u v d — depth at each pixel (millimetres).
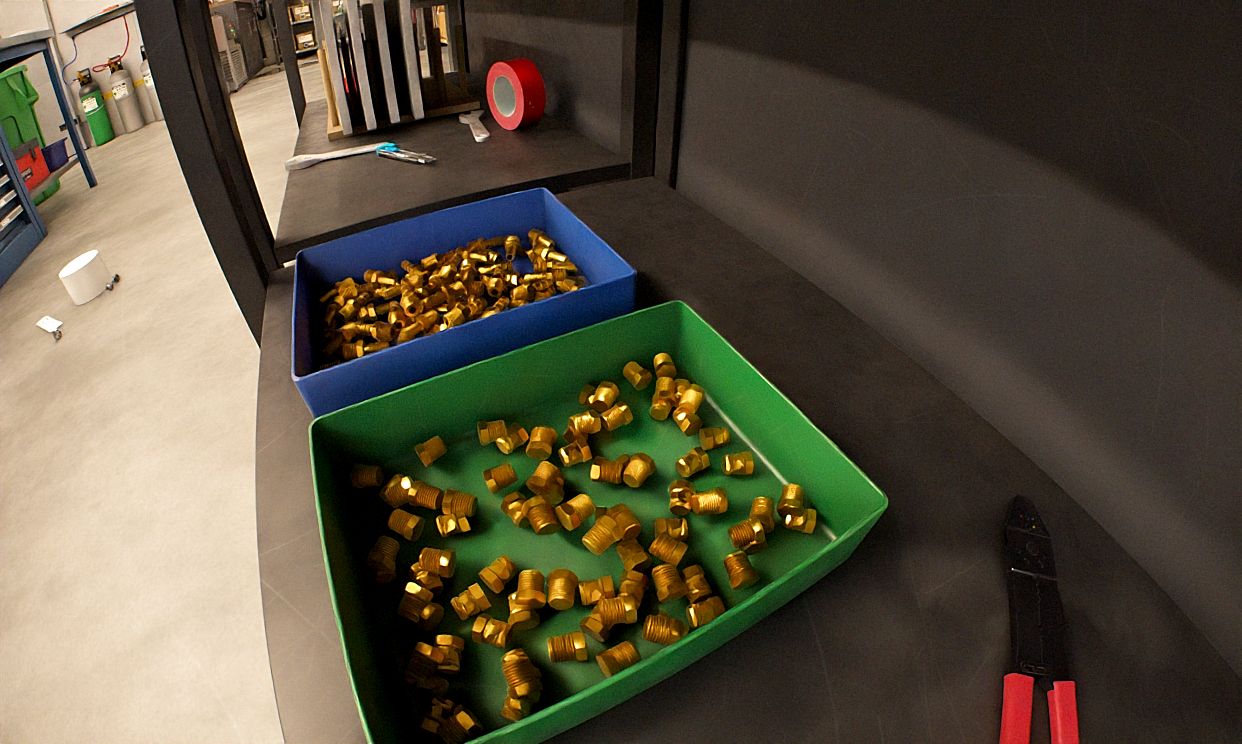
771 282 488
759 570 262
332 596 184
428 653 201
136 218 1289
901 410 360
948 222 348
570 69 830
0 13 1510
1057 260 275
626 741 196
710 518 288
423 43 3930
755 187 538
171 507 513
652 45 626
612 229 561
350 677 159
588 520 285
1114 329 249
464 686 208
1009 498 295
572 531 279
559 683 214
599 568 262
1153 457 236
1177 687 169
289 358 384
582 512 256
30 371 682
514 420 340
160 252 1068
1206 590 197
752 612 209
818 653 227
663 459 320
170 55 283
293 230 571
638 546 260
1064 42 212
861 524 221
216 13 2994
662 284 478
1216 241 170
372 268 458
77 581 398
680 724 202
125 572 429
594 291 367
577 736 197
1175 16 143
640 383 350
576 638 213
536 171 699
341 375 297
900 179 374
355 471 275
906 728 192
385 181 685
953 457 325
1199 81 147
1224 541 186
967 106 295
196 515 511
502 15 1037
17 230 1109
